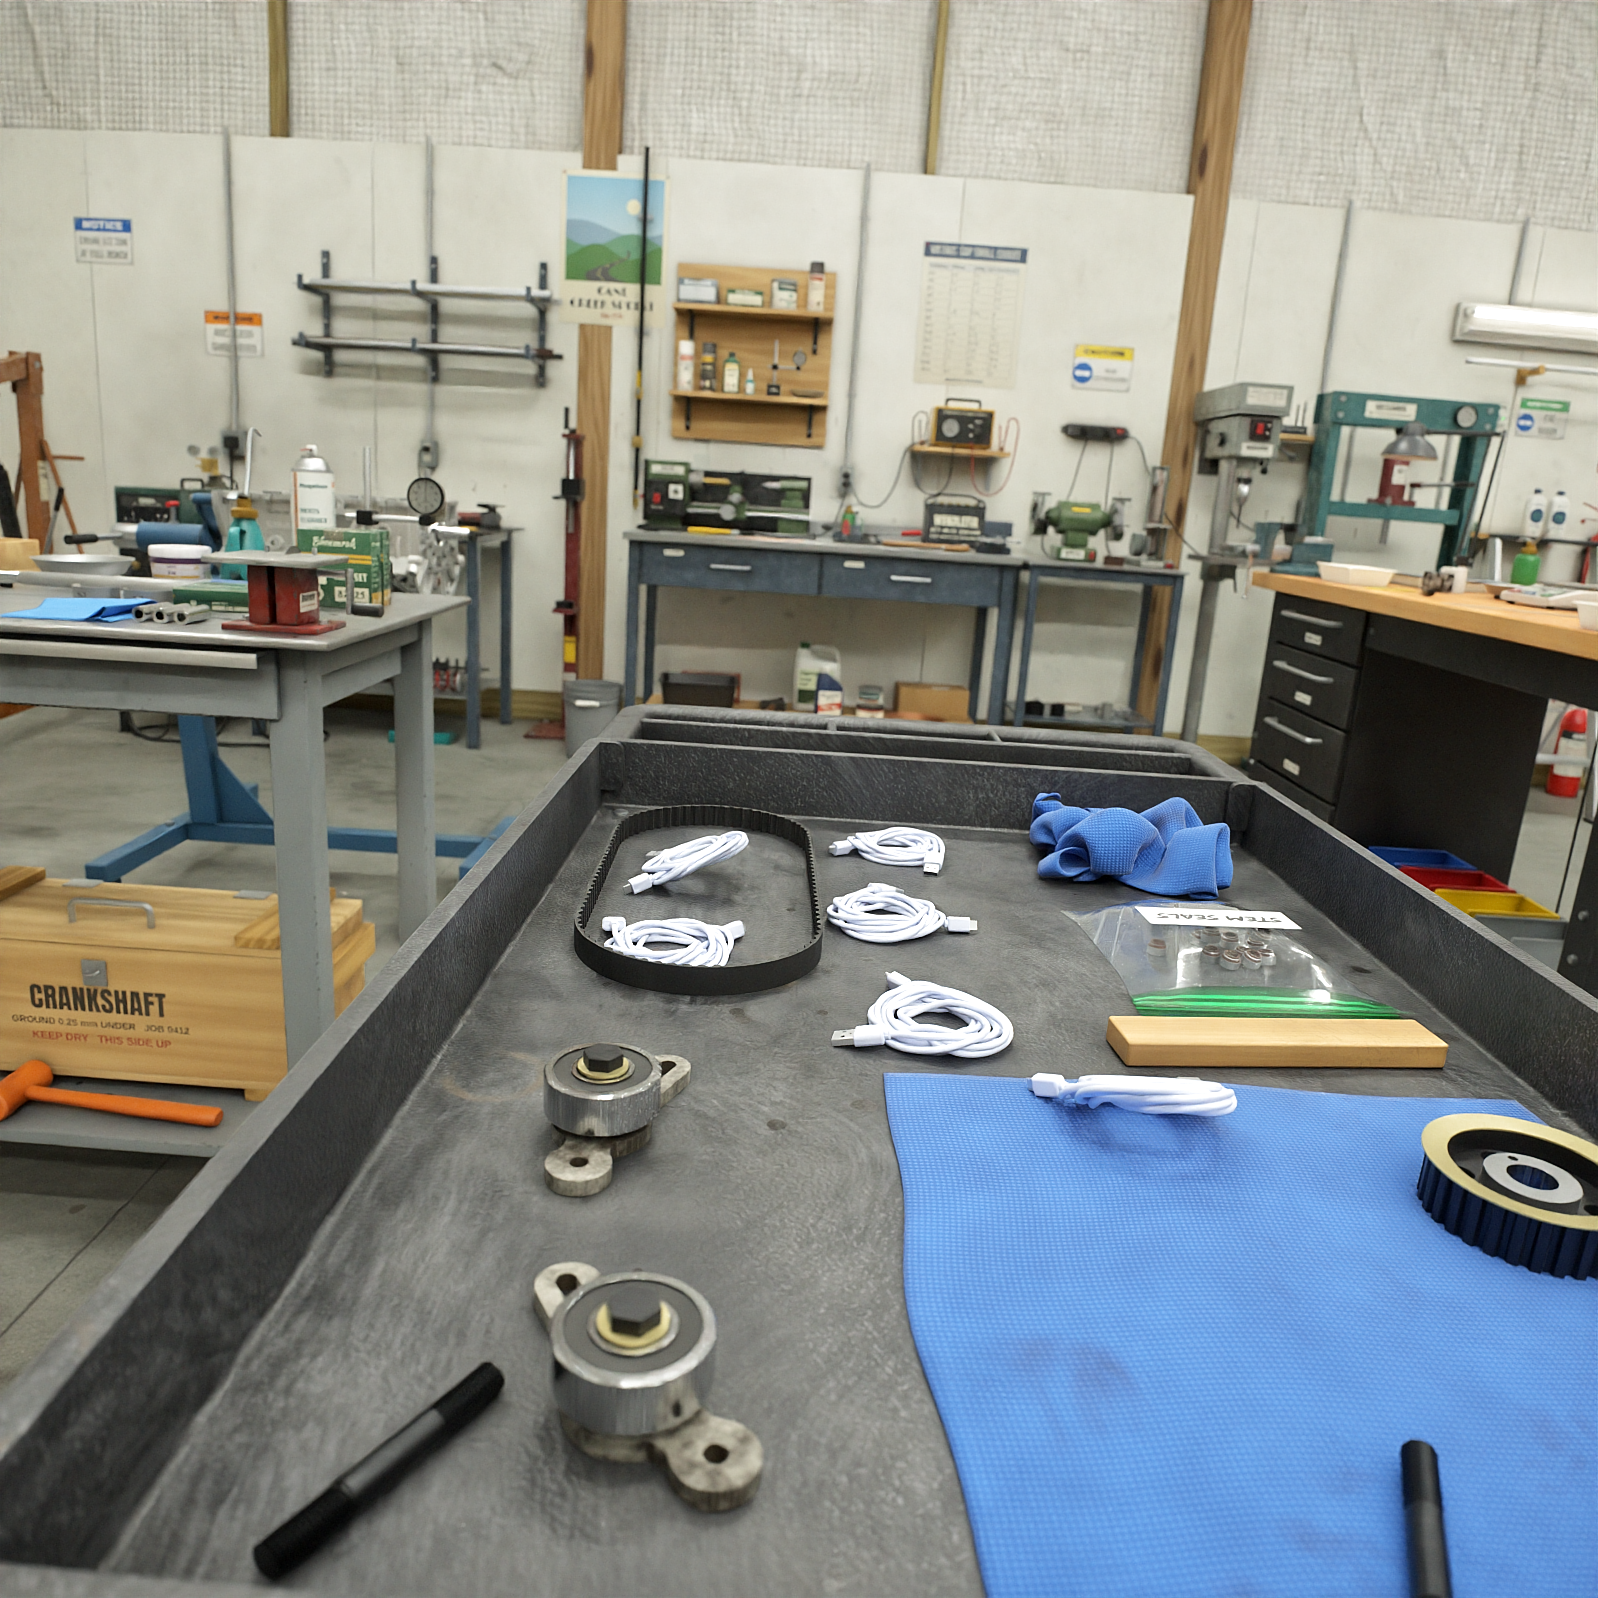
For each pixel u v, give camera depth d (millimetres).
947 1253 488
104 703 1418
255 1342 413
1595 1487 382
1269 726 3341
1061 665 5239
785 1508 361
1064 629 5198
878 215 4778
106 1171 1789
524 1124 569
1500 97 4736
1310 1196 547
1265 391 4376
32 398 4745
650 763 1127
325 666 1495
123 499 4375
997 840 1108
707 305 4707
